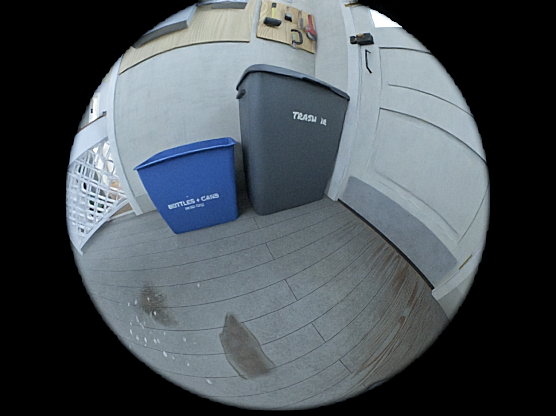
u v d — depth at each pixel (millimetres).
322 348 154
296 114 382
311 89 336
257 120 349
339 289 313
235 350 146
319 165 580
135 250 307
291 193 604
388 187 425
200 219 475
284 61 446
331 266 391
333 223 585
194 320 193
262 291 317
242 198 735
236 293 301
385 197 446
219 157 375
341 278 347
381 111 342
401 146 319
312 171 582
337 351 134
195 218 460
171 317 168
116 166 285
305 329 214
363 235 511
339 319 226
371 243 466
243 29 207
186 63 247
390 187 423
